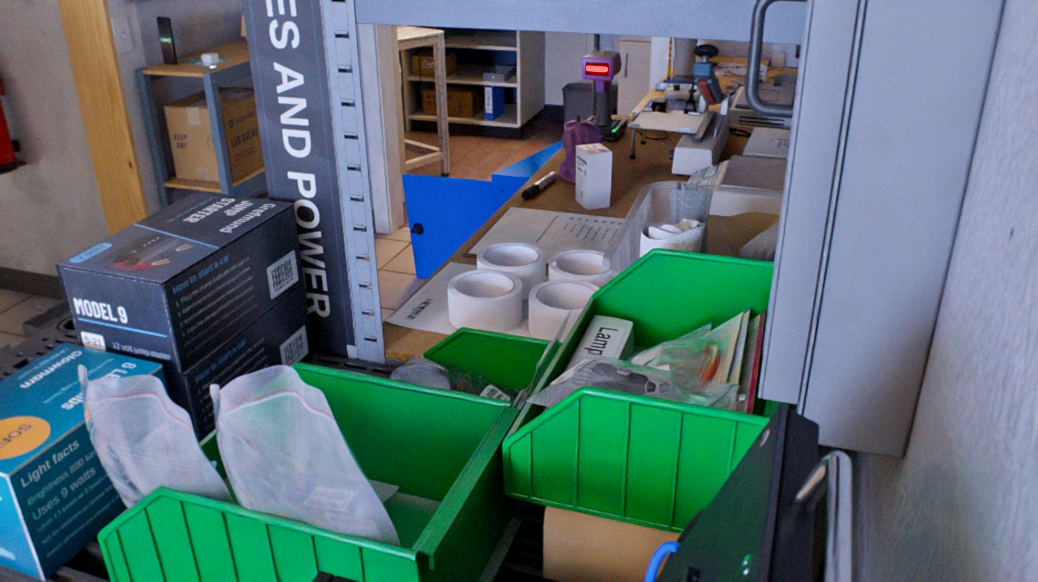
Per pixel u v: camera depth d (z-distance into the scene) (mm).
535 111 5339
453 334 1019
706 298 914
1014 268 353
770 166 1565
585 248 1381
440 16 892
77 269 876
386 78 3601
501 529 805
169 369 891
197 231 959
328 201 1038
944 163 476
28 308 3225
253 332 995
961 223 481
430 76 5216
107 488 825
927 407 508
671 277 918
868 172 492
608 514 710
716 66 2883
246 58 2917
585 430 683
